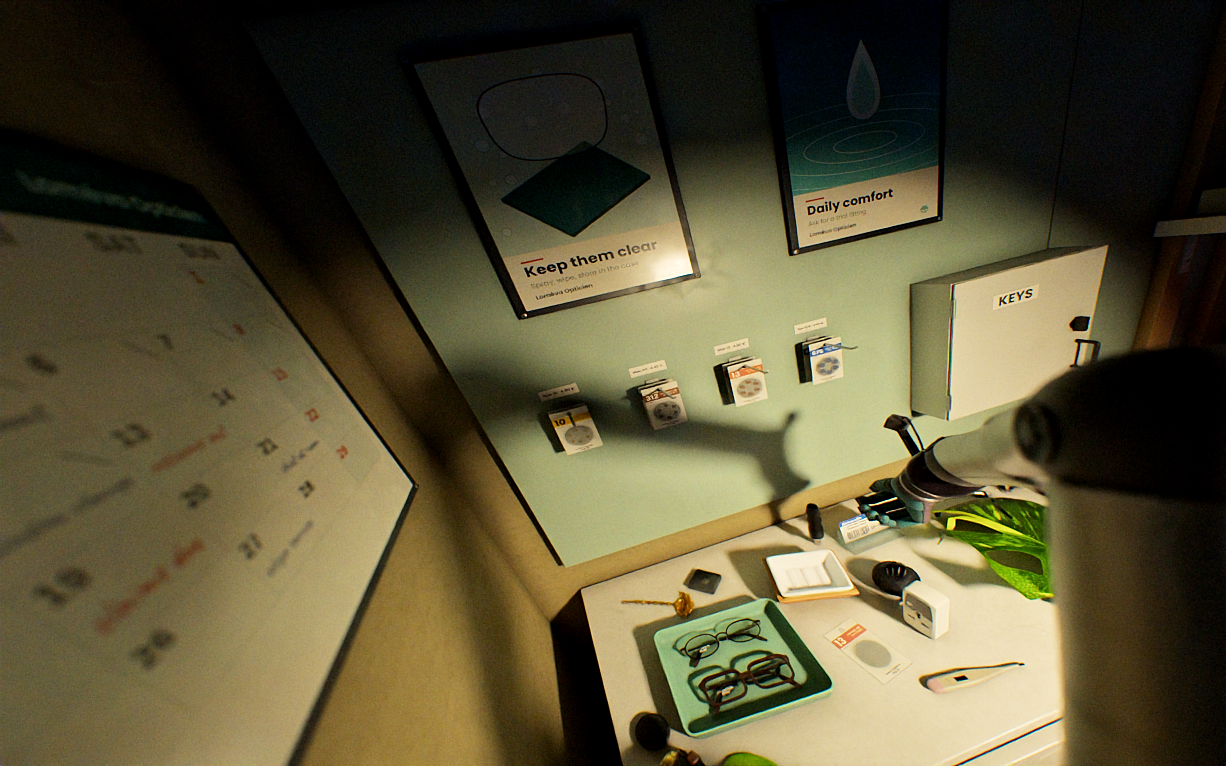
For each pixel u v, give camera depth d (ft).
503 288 1.849
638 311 2.038
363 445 1.410
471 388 1.994
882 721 1.711
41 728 0.460
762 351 2.297
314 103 1.459
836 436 2.683
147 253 0.895
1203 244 2.778
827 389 2.512
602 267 1.887
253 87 1.457
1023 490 2.767
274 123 1.507
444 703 1.266
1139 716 0.549
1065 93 2.112
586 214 1.784
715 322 2.159
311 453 1.124
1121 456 0.542
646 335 2.098
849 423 2.665
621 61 1.598
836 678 1.905
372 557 1.177
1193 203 2.509
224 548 0.761
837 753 1.642
